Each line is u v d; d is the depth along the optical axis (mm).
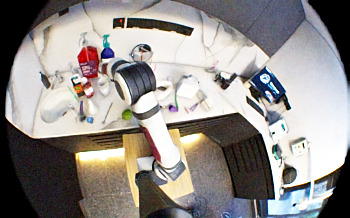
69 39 344
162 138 232
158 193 117
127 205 984
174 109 717
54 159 471
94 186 928
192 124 1032
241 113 1071
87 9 245
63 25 211
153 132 215
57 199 257
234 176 1536
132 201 1039
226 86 1036
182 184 586
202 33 734
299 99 823
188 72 1016
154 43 734
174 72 944
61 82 492
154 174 402
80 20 283
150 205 79
